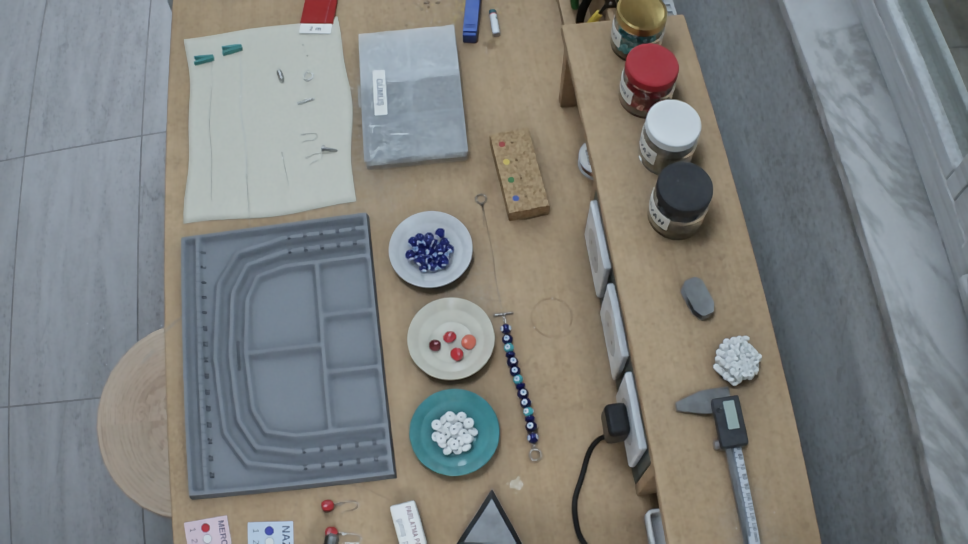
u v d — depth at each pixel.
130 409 1.384
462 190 1.210
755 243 1.318
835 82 0.977
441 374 1.097
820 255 1.085
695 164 1.040
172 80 1.288
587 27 1.117
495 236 1.184
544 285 1.157
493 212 1.197
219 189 1.214
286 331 1.131
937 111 0.882
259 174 1.223
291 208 1.202
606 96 1.077
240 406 1.089
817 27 1.008
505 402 1.098
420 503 1.051
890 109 0.964
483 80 1.278
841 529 1.090
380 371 1.102
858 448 1.025
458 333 1.129
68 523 1.765
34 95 2.188
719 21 1.331
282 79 1.276
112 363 1.906
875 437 0.975
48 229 2.035
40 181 2.087
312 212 1.200
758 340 0.956
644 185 1.030
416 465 1.069
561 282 1.158
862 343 0.991
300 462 1.067
